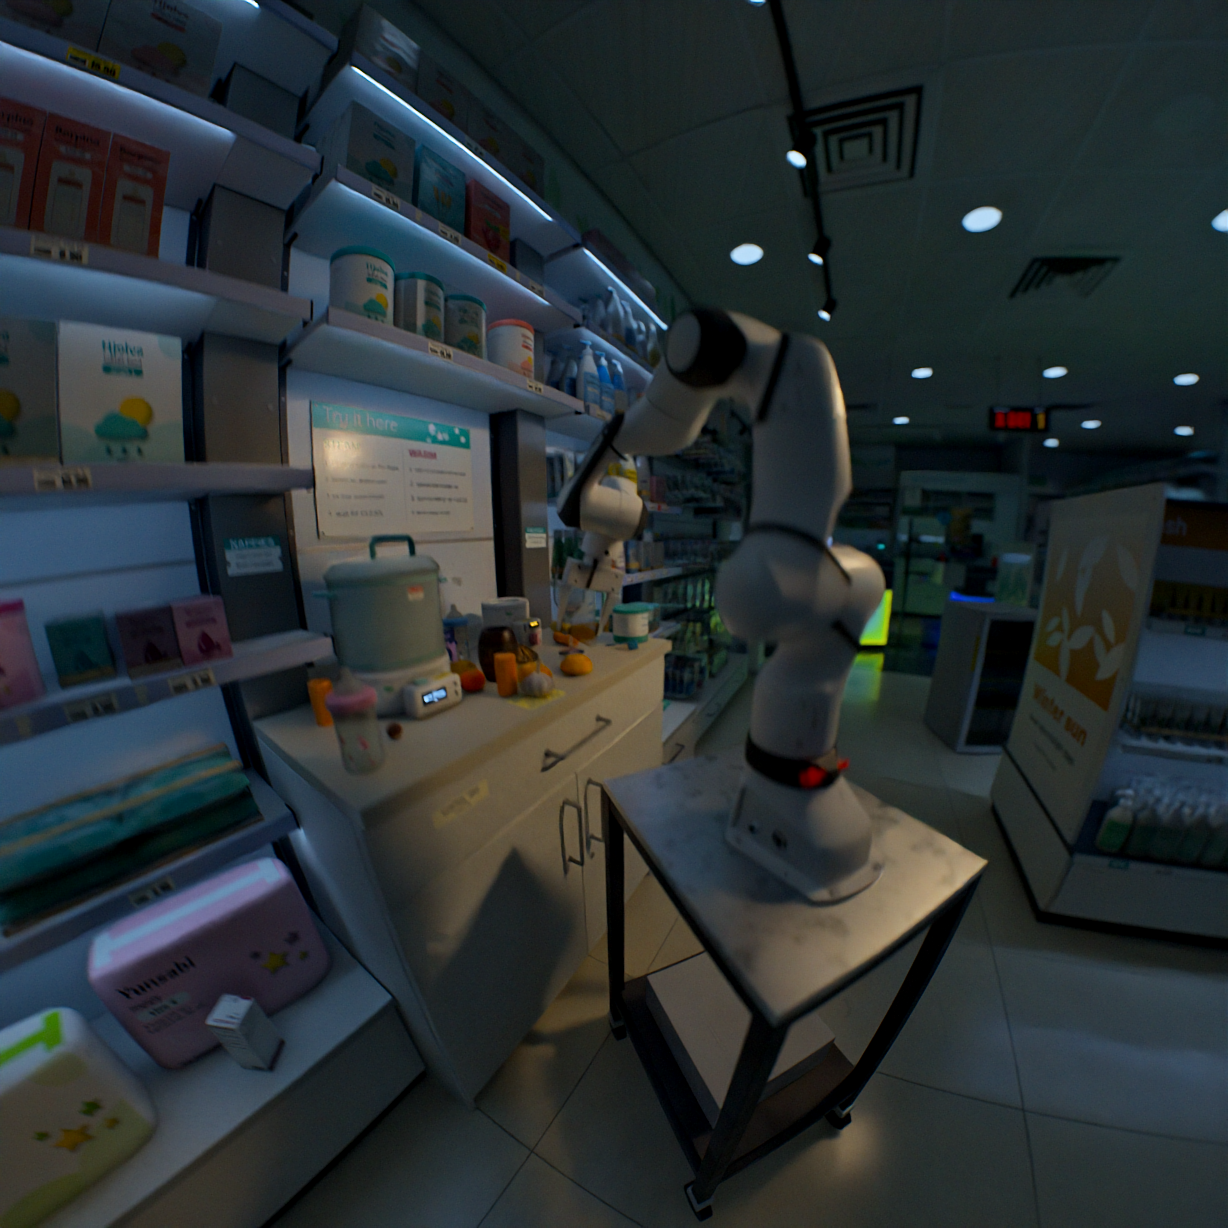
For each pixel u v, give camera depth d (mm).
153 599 554
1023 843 1166
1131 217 968
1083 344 2095
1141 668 926
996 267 1625
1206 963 615
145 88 227
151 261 319
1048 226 1218
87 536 454
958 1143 498
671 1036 652
